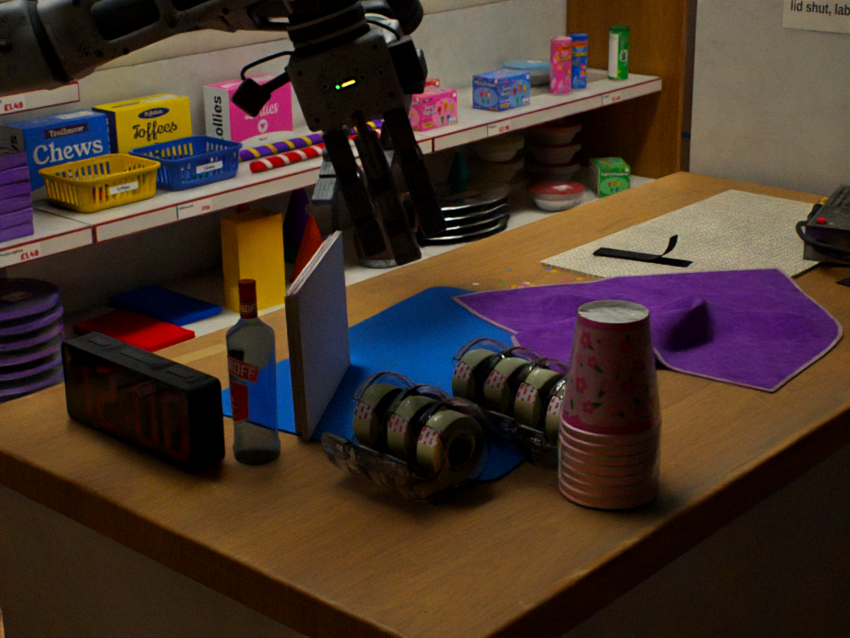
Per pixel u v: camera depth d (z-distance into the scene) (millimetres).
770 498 1269
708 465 1234
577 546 1105
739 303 1601
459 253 1805
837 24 1983
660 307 1560
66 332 3211
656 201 2018
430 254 3714
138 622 1227
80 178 3105
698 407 1349
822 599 1397
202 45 3448
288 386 1402
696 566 1195
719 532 1212
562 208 4067
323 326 1334
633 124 4396
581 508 1163
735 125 2126
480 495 1187
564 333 1499
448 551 1101
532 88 4151
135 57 3314
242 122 3445
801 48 2027
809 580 1366
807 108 2044
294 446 1280
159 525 1152
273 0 1661
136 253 3434
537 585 1052
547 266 1748
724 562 1230
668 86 4282
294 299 1239
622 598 1117
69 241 2867
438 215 1280
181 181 3129
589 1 4387
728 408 1346
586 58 4100
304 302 1262
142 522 1166
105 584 1247
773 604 1319
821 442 1317
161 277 3504
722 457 1248
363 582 1059
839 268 1729
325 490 1199
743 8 2070
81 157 3134
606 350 1124
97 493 1202
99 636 1275
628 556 1106
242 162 3374
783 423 1313
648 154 4388
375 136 1194
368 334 1533
